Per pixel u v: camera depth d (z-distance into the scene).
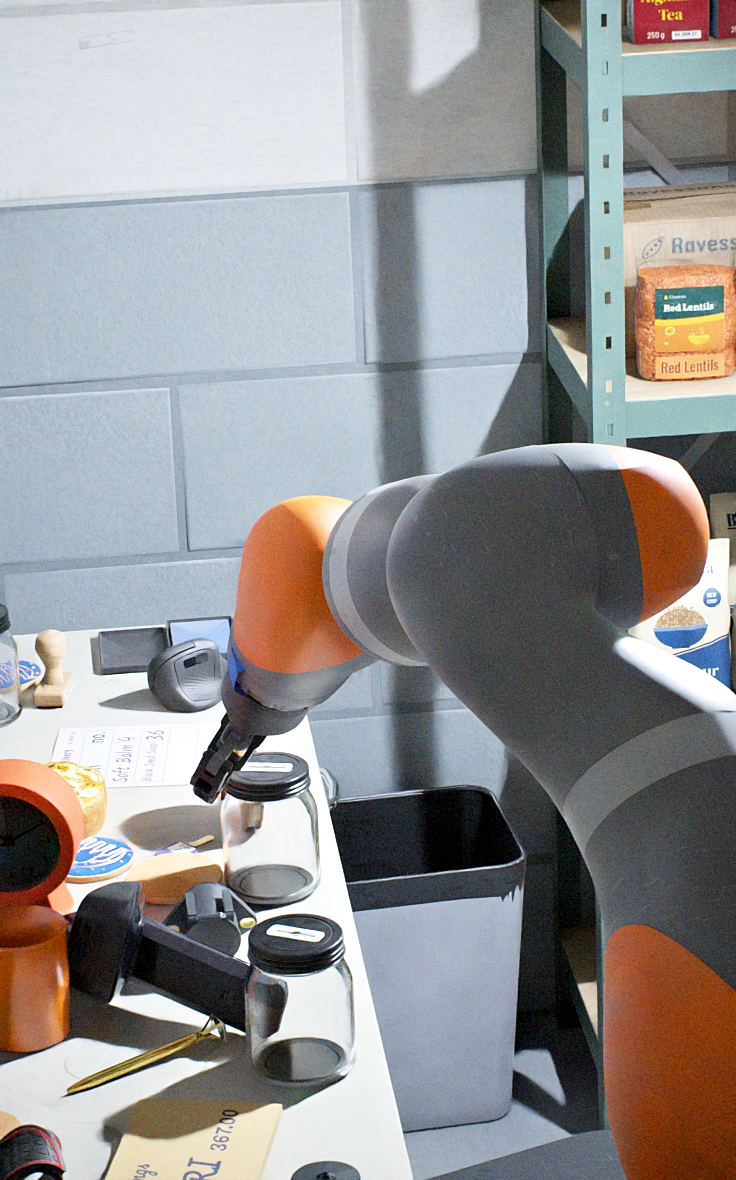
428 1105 3.672
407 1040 3.629
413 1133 3.685
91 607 3.693
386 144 3.532
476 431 3.667
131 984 2.509
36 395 3.595
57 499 3.641
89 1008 2.473
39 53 3.454
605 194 3.206
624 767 1.835
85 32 3.451
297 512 2.290
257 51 3.480
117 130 3.494
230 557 3.691
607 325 3.257
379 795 3.759
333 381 3.626
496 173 3.560
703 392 3.304
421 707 3.786
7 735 3.017
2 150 3.488
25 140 3.486
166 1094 2.337
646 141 3.557
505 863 3.685
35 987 2.385
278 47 3.481
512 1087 3.779
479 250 3.588
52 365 3.582
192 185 3.526
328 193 3.547
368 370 3.627
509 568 1.897
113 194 3.521
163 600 3.700
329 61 3.493
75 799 2.609
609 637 1.880
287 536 2.279
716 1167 1.684
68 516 3.650
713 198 3.457
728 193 3.471
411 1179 2.207
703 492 3.724
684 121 3.561
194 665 3.055
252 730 2.466
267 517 2.303
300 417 3.637
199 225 3.543
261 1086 2.342
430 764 3.813
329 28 3.480
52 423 3.607
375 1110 2.301
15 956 2.370
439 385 3.642
